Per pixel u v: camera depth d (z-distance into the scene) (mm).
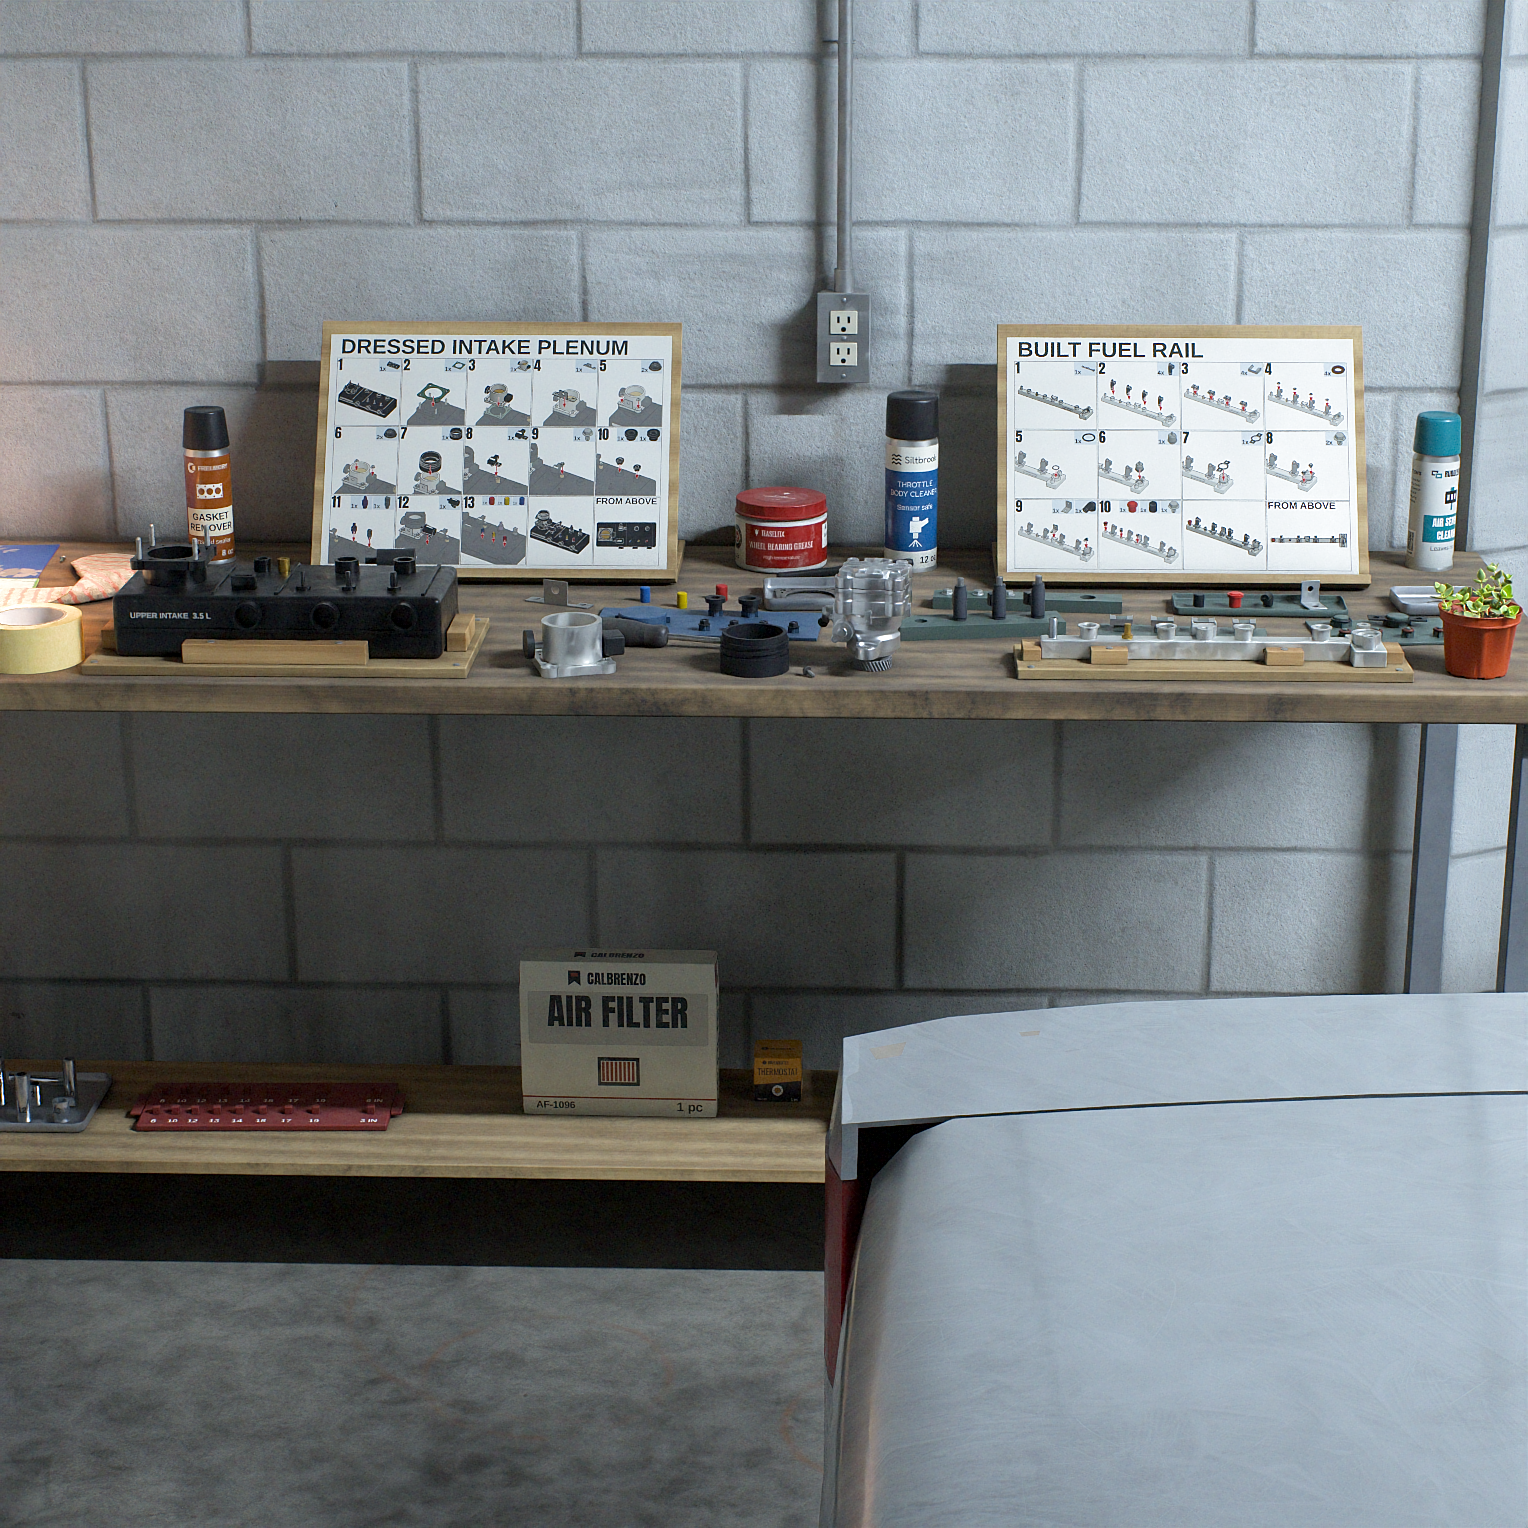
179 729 3972
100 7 3691
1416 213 3710
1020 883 3995
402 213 3755
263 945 4061
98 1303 3775
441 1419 3506
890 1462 1493
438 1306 3766
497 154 3728
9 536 3900
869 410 3809
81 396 3840
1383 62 3659
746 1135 3799
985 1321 1612
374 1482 3376
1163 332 3698
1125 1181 1774
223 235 3770
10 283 3798
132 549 3834
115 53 3708
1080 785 3951
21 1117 3826
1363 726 3912
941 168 3714
